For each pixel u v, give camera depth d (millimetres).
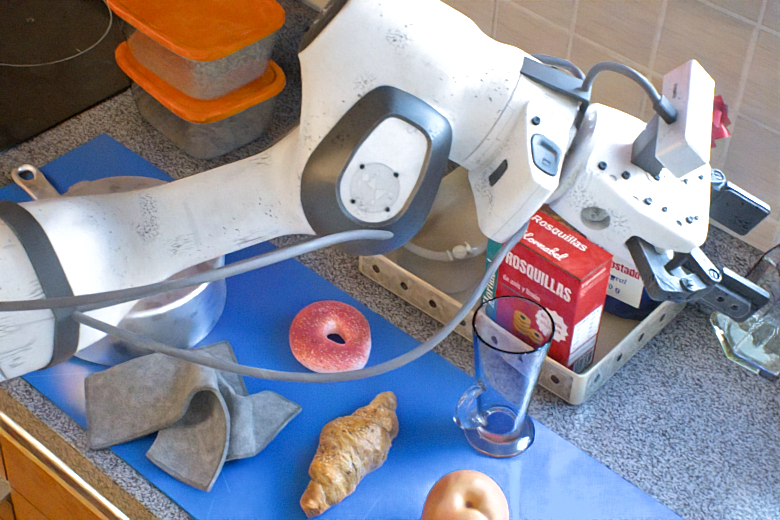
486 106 948
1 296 896
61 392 1447
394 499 1362
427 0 952
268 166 1048
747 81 1407
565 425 1442
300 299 1558
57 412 1431
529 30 1571
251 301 1553
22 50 1879
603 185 964
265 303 1551
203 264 1473
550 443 1421
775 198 1453
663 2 1431
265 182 1047
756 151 1440
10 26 1918
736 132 1446
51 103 1798
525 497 1370
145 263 997
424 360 1497
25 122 1767
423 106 937
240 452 1364
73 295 906
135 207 1004
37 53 1875
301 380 903
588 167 966
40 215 922
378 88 933
